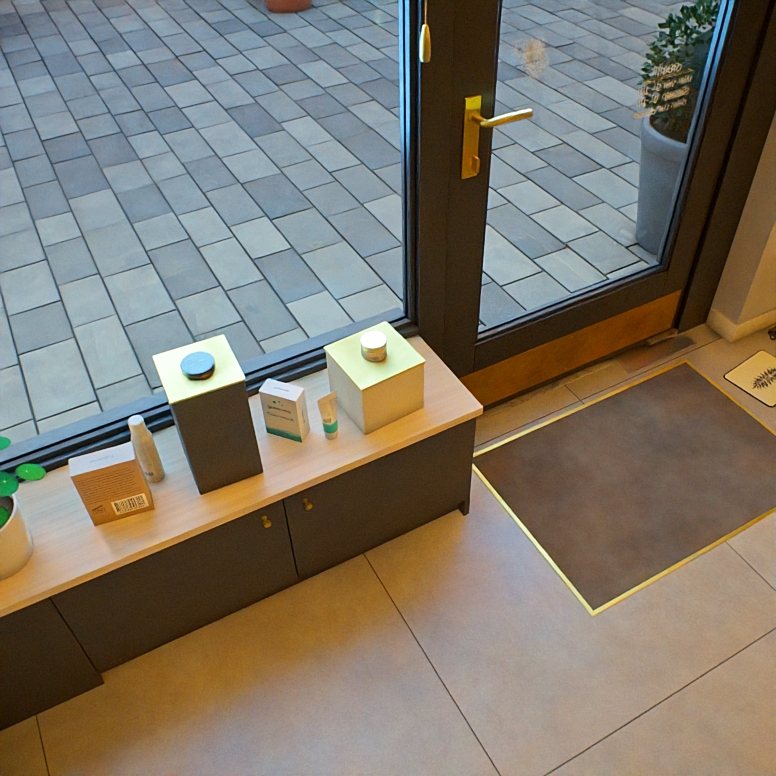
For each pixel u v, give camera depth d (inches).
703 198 92.36
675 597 78.20
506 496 88.03
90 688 72.26
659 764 66.31
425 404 73.92
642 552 82.07
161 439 71.40
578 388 100.84
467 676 72.72
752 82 82.75
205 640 76.02
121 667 74.09
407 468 75.11
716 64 79.88
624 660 73.43
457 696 71.32
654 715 69.47
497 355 91.62
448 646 75.00
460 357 88.44
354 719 69.98
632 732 68.42
